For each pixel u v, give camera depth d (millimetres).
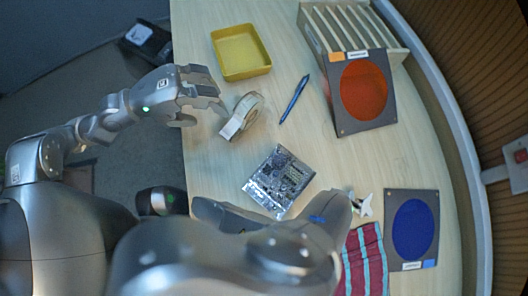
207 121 422
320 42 366
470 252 181
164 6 1656
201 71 316
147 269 55
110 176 1464
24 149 232
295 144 370
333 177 336
